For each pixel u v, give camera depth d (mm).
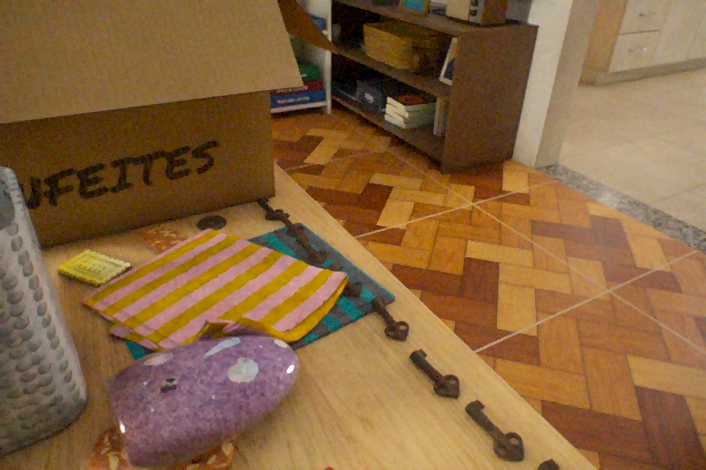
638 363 1218
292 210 679
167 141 597
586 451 1008
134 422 328
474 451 377
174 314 477
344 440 382
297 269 542
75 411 396
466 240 1666
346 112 2734
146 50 477
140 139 580
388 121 2424
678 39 3486
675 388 1155
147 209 623
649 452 1010
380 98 2480
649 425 1066
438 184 2017
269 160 677
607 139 2513
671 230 1766
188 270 536
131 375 359
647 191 2025
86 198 580
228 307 488
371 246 1617
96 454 358
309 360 450
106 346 456
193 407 341
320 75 2657
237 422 351
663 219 1832
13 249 565
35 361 438
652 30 3294
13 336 463
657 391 1145
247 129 640
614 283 1490
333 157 2211
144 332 455
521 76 2052
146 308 483
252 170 671
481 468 366
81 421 388
